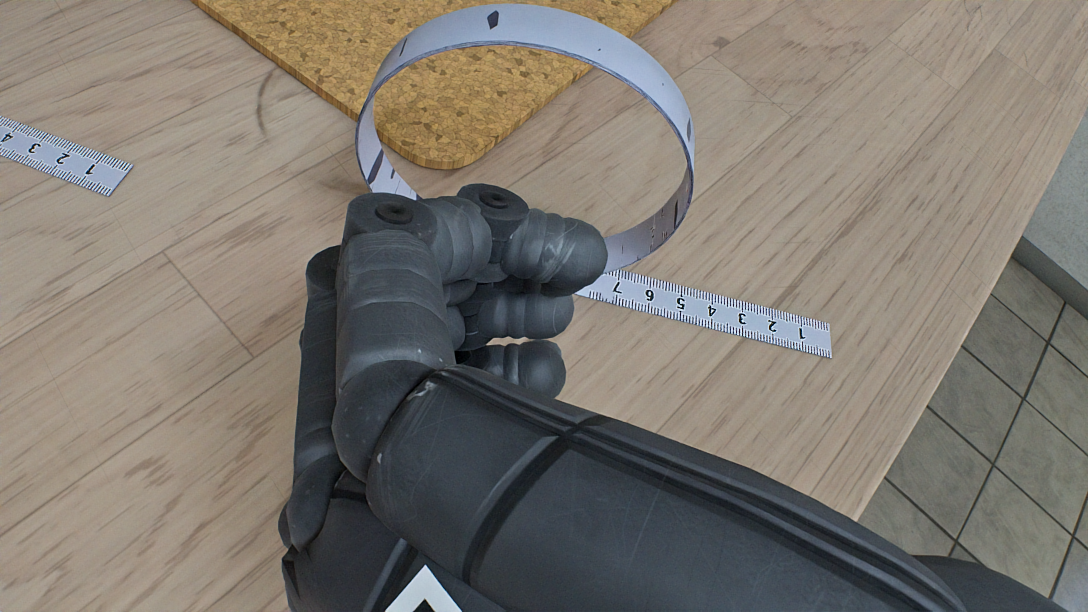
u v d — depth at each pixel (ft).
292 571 0.251
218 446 0.555
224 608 0.494
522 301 0.430
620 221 0.775
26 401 0.536
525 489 0.194
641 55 0.512
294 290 0.645
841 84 1.013
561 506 0.191
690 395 0.678
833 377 0.726
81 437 0.533
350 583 0.225
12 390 0.538
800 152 0.907
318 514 0.245
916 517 4.102
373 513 0.228
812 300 0.776
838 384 0.723
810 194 0.868
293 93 0.772
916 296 0.816
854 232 0.850
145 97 0.725
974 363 4.866
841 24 1.105
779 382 0.708
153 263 0.627
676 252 0.769
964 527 4.139
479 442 0.202
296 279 0.651
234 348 0.602
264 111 0.749
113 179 0.661
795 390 0.707
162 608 0.484
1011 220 0.938
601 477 0.195
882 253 0.842
